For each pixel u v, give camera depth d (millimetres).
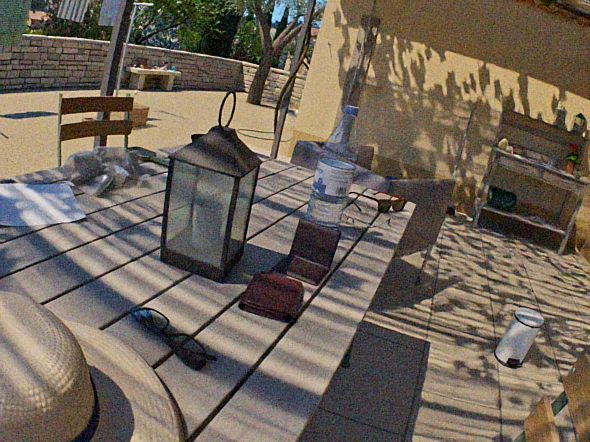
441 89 4434
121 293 515
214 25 13382
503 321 2215
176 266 640
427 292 2415
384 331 1887
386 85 4602
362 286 767
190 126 5393
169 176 604
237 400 398
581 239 4200
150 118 5243
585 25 3797
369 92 4670
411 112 4573
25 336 243
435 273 2731
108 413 287
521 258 3479
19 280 423
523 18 4018
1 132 2850
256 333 539
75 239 598
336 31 4658
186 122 5594
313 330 585
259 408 396
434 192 2145
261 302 585
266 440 350
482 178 4430
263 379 448
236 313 572
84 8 3846
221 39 13627
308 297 677
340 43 4669
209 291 606
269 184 1253
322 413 1245
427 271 2734
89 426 238
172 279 602
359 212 1216
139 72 7423
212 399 386
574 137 4067
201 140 618
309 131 4949
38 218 603
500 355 1789
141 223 762
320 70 4790
